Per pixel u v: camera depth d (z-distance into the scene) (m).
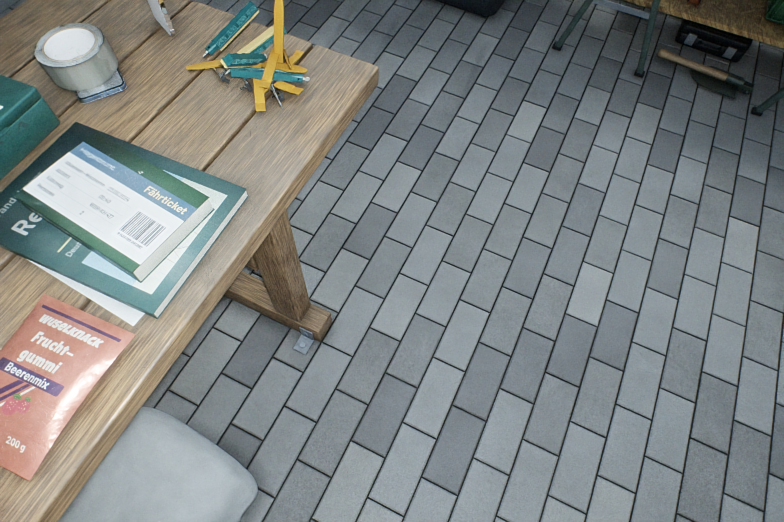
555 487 1.278
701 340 1.492
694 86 2.039
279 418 1.338
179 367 1.396
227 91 0.836
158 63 0.863
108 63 0.816
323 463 1.286
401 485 1.267
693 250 1.647
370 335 1.463
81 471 0.556
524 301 1.534
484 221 1.682
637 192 1.762
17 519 0.519
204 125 0.797
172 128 0.791
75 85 0.803
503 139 1.869
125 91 0.828
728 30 1.811
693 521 1.256
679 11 1.834
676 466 1.313
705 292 1.570
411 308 1.509
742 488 1.291
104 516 1.032
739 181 1.798
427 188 1.735
